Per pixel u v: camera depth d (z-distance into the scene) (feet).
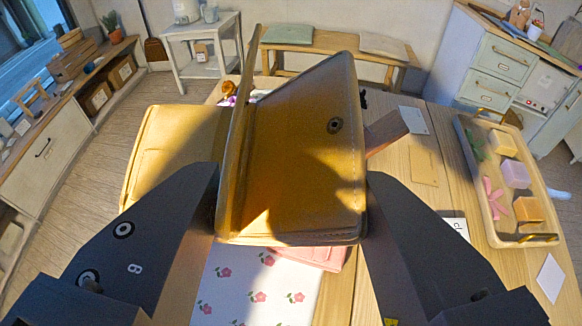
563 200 3.640
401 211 0.259
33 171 3.021
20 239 2.730
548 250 0.873
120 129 4.980
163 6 4.768
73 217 3.462
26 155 2.817
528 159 1.241
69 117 3.859
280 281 0.912
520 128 4.323
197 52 5.326
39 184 3.193
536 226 0.964
